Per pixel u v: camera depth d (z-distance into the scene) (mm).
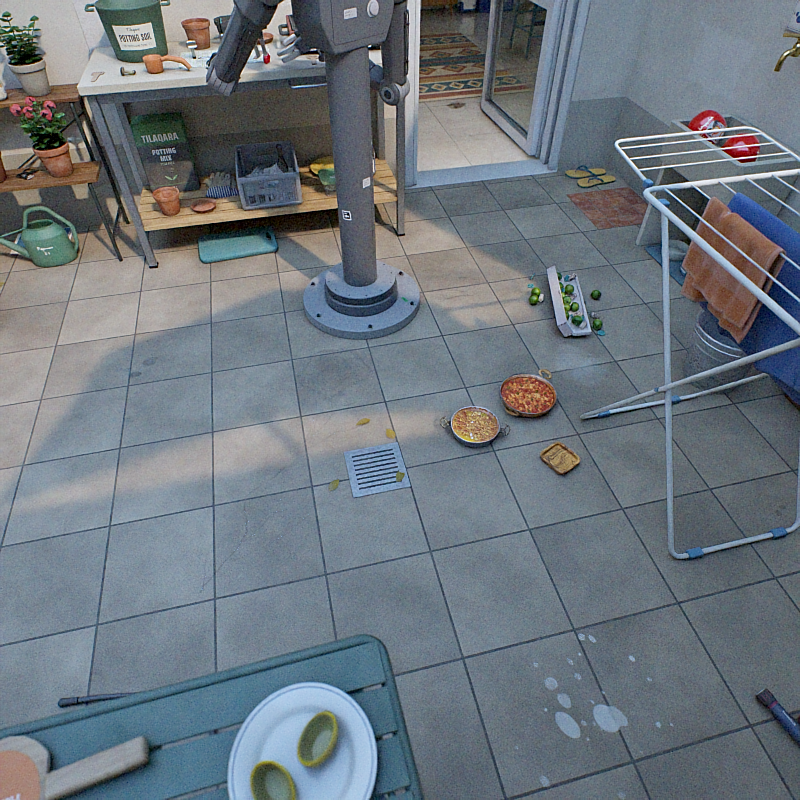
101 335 2486
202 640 1574
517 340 2452
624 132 3404
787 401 2196
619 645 1560
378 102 2973
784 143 2359
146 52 2382
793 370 1362
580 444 2052
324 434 2089
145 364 2355
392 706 805
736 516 1842
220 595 1664
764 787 1331
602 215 3195
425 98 4479
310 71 2353
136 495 1907
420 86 4673
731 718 1433
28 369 2337
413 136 3228
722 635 1577
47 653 1550
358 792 721
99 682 1498
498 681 1497
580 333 2433
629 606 1636
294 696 799
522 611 1627
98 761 737
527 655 1543
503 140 3920
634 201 3308
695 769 1357
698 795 1321
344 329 2433
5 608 1637
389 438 2075
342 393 2235
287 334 2485
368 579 1697
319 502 1885
